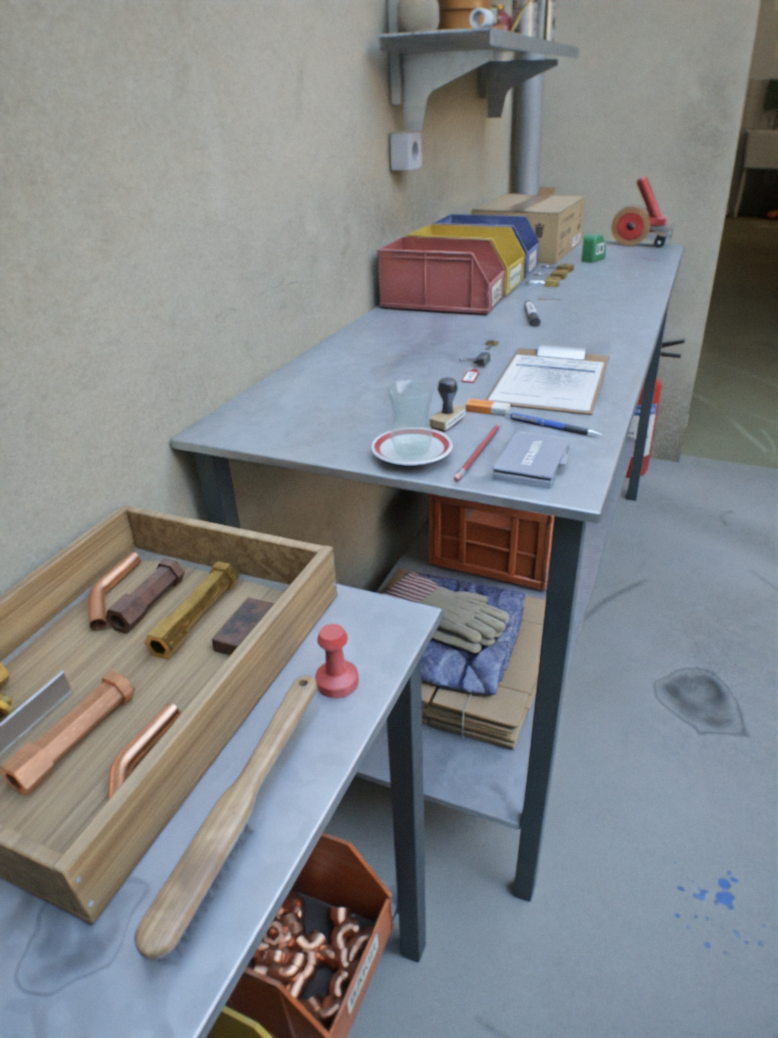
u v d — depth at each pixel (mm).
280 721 615
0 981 466
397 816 957
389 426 988
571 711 1632
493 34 1197
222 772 616
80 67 730
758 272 5221
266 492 1258
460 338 1315
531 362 1177
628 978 1127
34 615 767
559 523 824
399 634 765
